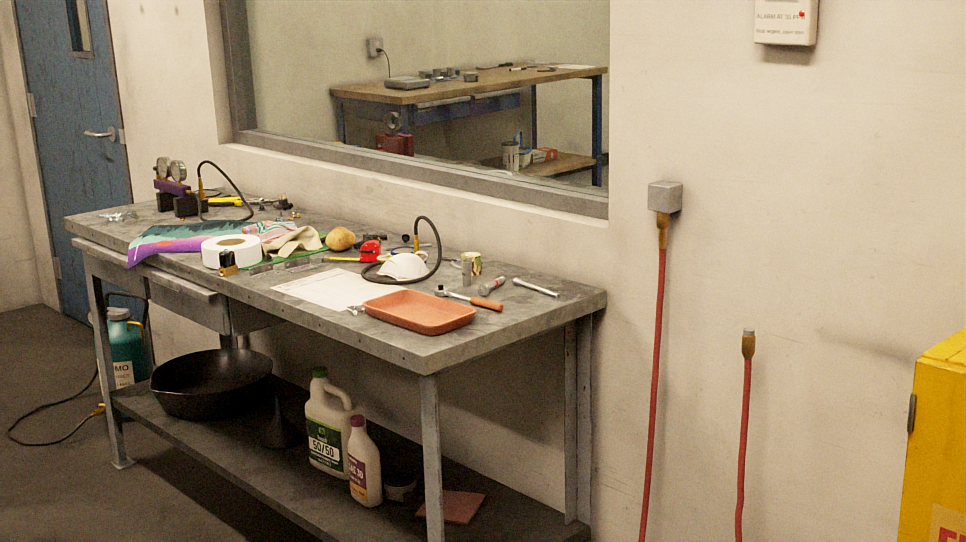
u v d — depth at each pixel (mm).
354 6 6417
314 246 2931
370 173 3177
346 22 6400
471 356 2239
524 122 7648
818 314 2119
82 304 5033
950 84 1825
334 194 3273
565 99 7905
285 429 3165
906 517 1559
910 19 1849
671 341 2415
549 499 2857
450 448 3134
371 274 2694
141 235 3136
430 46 6895
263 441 3166
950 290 1908
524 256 2709
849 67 1952
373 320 2359
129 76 4117
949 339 1553
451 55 7036
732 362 2303
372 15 6524
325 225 3191
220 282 2711
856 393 2097
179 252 2944
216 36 3642
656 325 2380
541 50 7622
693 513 2487
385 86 6311
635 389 2532
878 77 1916
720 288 2281
